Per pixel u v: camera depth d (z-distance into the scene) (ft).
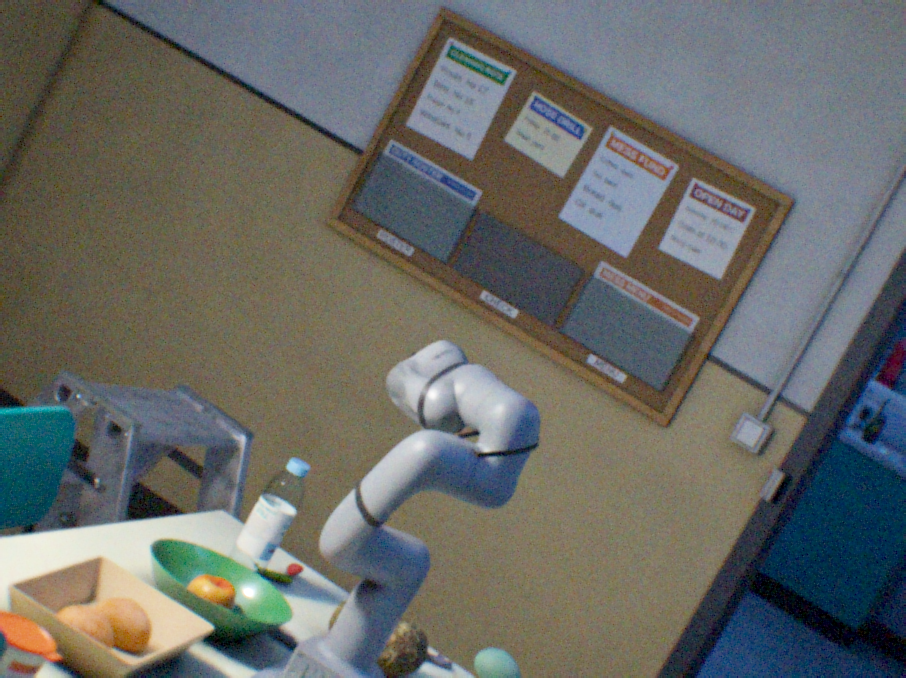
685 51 18.017
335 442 19.090
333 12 19.141
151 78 19.766
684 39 18.021
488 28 18.630
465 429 18.666
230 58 19.491
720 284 17.850
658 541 18.057
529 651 18.444
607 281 18.177
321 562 19.127
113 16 19.914
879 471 29.616
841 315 17.540
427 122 18.768
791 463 17.654
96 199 19.954
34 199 20.187
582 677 18.276
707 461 17.918
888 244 17.410
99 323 19.930
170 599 10.114
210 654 10.289
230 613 10.277
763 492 17.548
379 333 18.953
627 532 18.152
